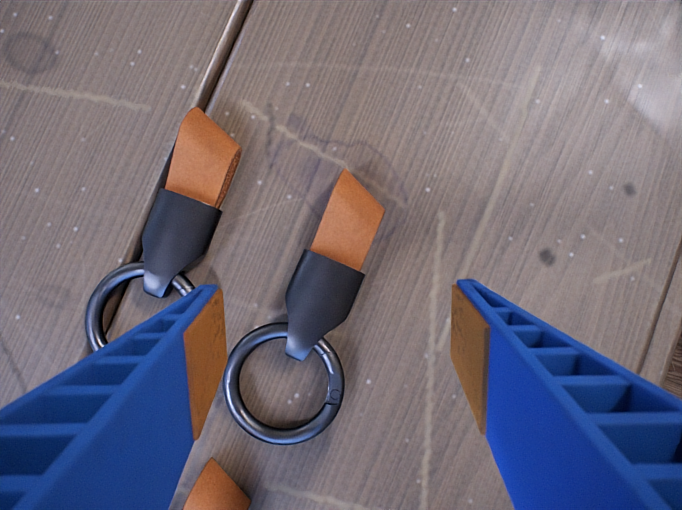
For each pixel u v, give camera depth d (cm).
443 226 18.6
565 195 18.7
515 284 18.4
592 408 7.5
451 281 18.4
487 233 18.6
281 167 18.9
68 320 18.4
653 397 7.0
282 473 17.8
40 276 18.5
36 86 19.2
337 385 17.4
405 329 18.3
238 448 17.9
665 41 19.2
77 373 8.2
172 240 17.4
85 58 19.3
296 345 17.2
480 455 17.8
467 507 17.7
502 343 9.2
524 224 18.6
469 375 11.2
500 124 19.0
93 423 6.6
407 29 19.4
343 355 18.2
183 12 19.5
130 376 7.9
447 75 19.2
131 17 19.5
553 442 7.0
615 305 18.3
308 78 19.2
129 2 19.5
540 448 7.5
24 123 19.1
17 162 19.0
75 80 19.2
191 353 10.1
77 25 19.5
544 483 7.4
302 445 17.9
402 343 18.2
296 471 17.8
